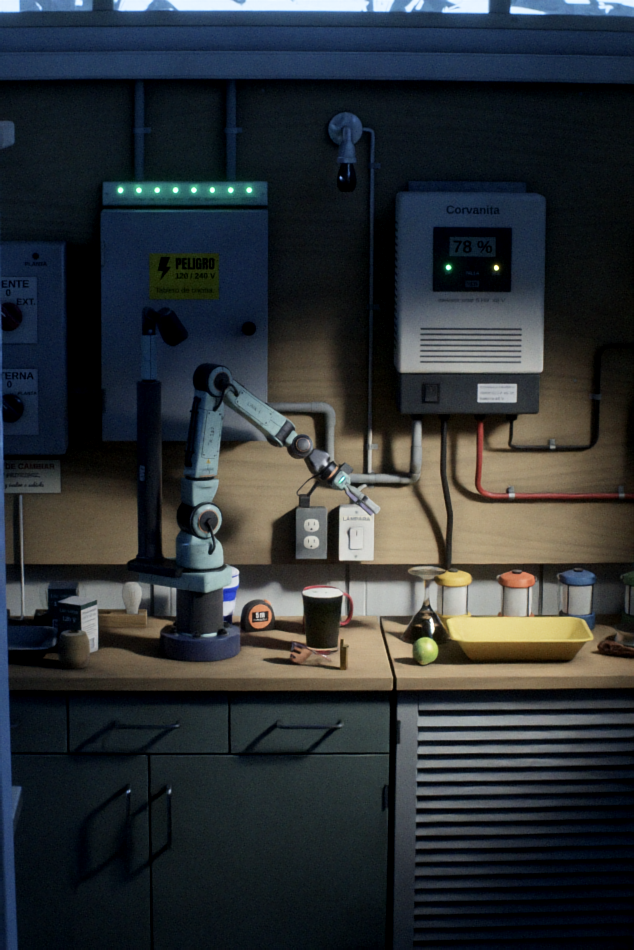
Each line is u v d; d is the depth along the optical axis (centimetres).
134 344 485.0
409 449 502.4
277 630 495.8
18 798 221.9
